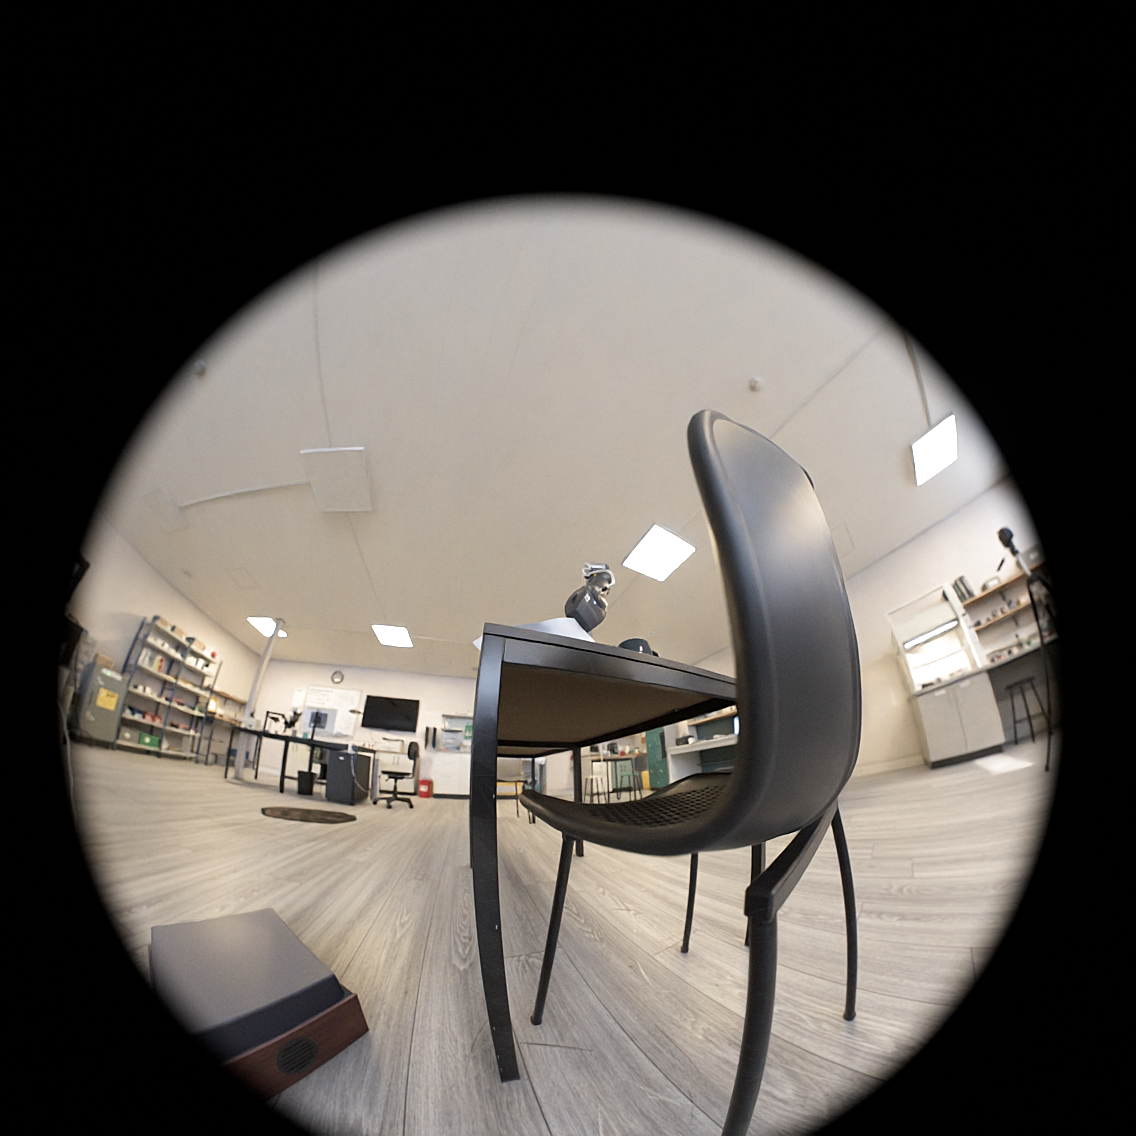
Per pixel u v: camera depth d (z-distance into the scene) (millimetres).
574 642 366
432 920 547
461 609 2982
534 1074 114
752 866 415
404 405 741
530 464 1328
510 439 1128
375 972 266
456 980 317
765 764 73
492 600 2866
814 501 120
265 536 1164
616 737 1103
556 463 1329
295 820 1083
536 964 407
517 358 610
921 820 352
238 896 234
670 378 671
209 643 1731
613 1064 128
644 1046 155
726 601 84
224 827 516
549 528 1917
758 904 87
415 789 3953
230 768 2001
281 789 1738
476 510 1671
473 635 3619
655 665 427
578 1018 237
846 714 94
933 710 720
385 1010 178
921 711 838
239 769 1631
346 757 2287
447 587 2556
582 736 1260
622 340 496
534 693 568
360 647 3601
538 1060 142
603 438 1134
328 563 1806
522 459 1285
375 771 2766
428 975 312
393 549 1894
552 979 354
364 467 1037
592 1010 256
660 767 4698
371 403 646
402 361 471
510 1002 276
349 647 3546
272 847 615
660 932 501
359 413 673
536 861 1206
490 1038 179
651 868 1002
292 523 1207
